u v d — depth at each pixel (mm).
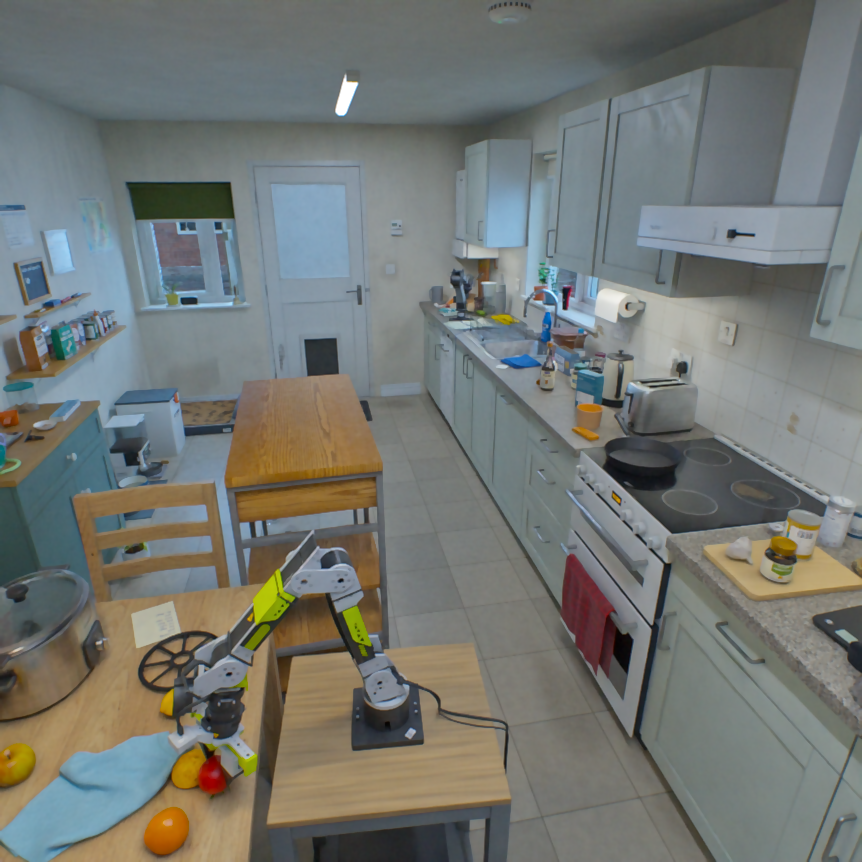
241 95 3338
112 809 1021
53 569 1411
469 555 3053
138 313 4837
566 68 2704
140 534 1811
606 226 2386
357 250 4970
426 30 2075
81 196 3865
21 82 2926
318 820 991
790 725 1248
